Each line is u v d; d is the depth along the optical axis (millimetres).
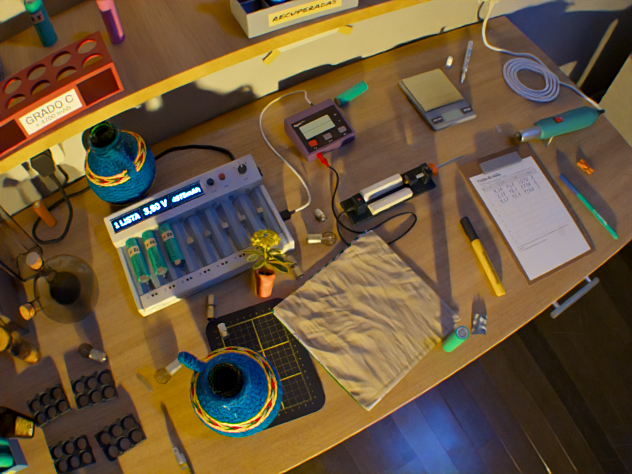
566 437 1318
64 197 742
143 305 685
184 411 643
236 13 500
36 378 649
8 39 512
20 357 609
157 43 496
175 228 743
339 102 883
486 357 1444
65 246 753
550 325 1491
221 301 720
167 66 478
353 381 667
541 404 1371
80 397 641
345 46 904
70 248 752
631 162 867
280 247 733
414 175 791
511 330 707
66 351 672
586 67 1601
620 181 843
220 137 858
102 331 690
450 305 725
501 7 1033
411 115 892
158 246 718
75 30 512
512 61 972
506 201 807
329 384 668
